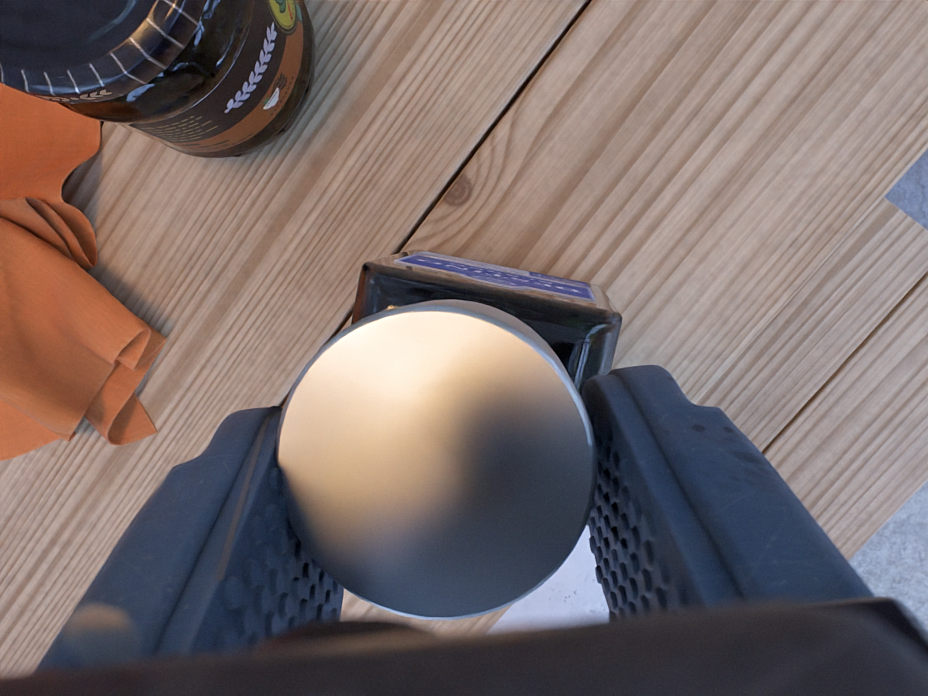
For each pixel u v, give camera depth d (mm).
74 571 283
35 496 281
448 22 235
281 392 261
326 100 244
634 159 233
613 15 228
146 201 258
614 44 229
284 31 200
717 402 523
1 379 232
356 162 245
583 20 229
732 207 231
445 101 238
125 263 262
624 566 74
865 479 516
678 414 68
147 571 56
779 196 229
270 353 259
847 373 508
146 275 261
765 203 229
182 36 155
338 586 92
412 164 243
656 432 66
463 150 240
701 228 233
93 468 275
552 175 237
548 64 233
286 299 256
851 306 501
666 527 55
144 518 63
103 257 263
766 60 224
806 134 225
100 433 262
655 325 239
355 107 243
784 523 52
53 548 283
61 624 287
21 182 250
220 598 55
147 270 261
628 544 71
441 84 238
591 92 232
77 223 258
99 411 260
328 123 245
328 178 247
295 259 253
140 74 156
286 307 256
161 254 260
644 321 240
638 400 72
